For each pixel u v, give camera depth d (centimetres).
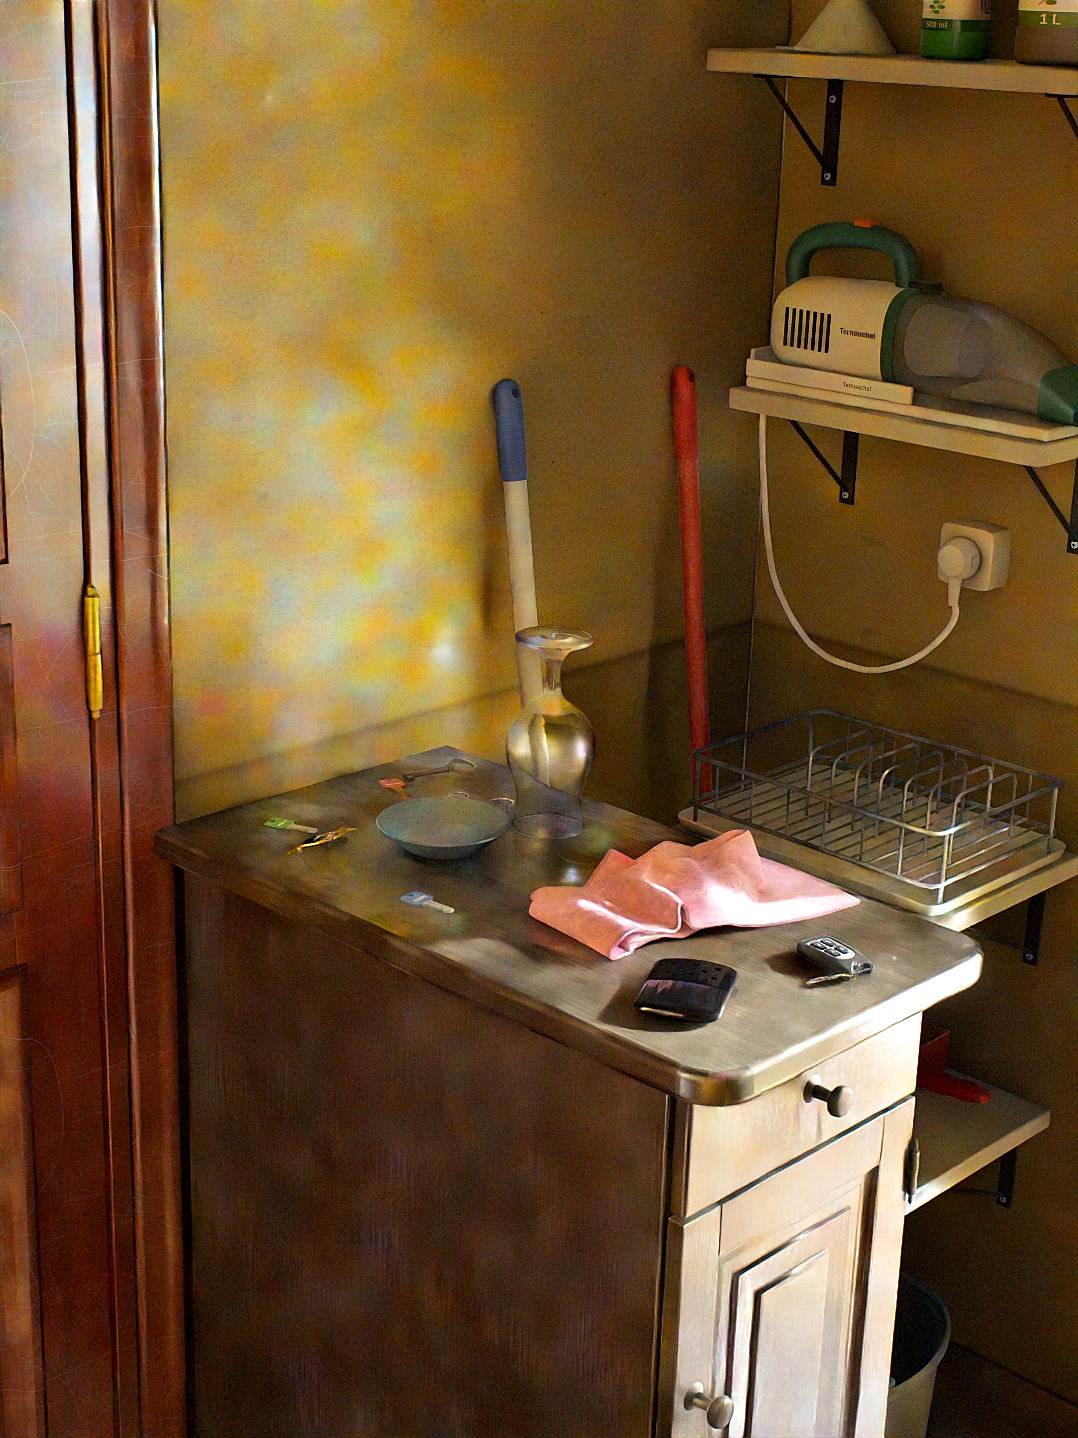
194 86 185.8
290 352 200.1
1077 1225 245.5
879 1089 182.4
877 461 243.1
